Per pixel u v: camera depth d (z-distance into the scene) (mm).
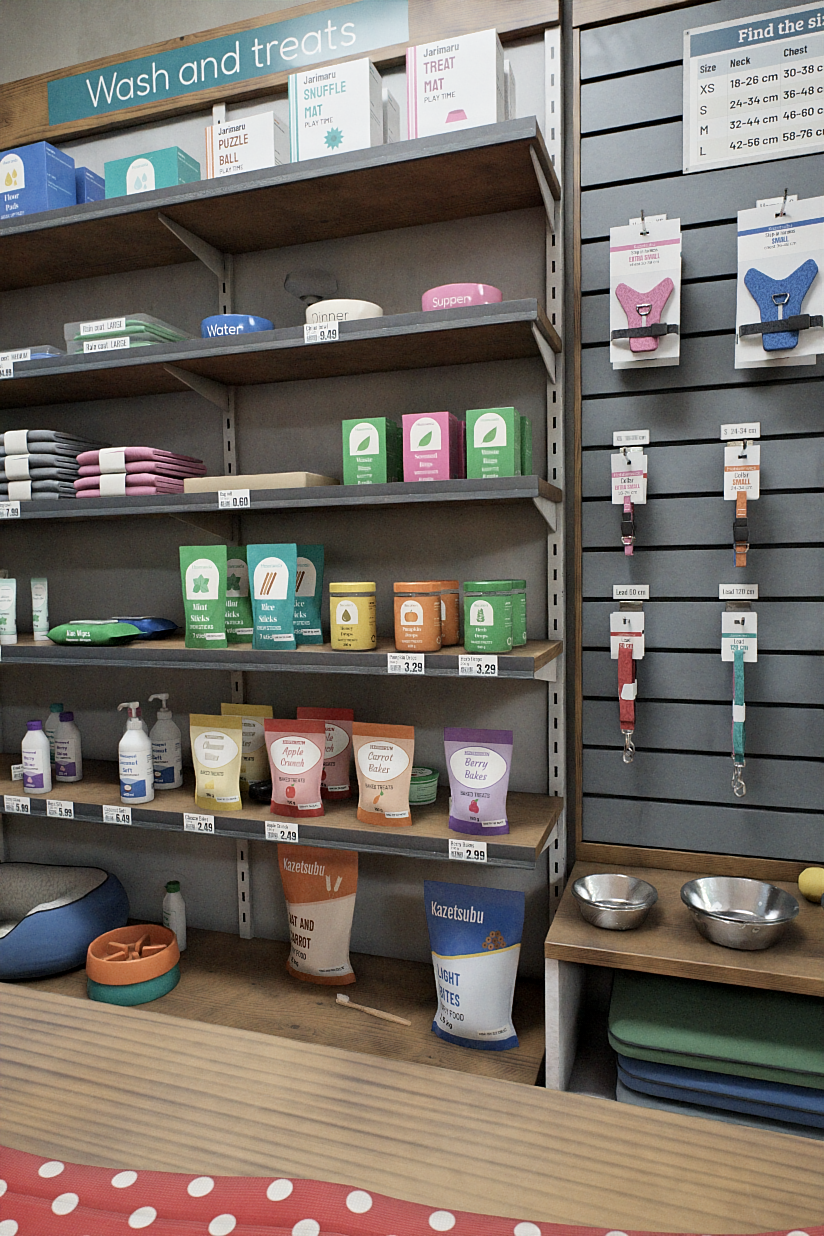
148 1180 187
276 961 1832
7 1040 248
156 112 1851
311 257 1785
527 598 1684
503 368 1666
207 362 1640
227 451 1870
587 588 1654
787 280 1392
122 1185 185
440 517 1732
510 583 1424
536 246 1628
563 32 1608
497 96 1406
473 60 1405
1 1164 191
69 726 1855
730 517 1557
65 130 1933
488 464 1439
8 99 1979
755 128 1492
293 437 1830
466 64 1409
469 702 1741
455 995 1487
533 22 1570
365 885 1852
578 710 1673
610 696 1656
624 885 1477
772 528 1535
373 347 1548
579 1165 193
